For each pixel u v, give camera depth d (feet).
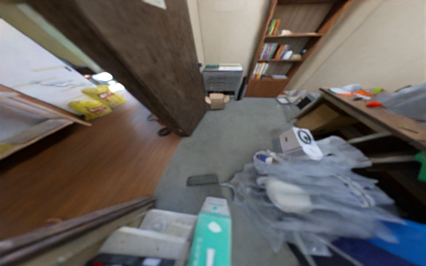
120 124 5.087
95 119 5.460
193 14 3.652
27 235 1.034
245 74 6.347
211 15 4.091
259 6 3.749
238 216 2.360
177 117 2.945
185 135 4.149
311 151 2.286
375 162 1.991
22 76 3.952
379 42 3.356
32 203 2.626
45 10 0.955
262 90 6.406
